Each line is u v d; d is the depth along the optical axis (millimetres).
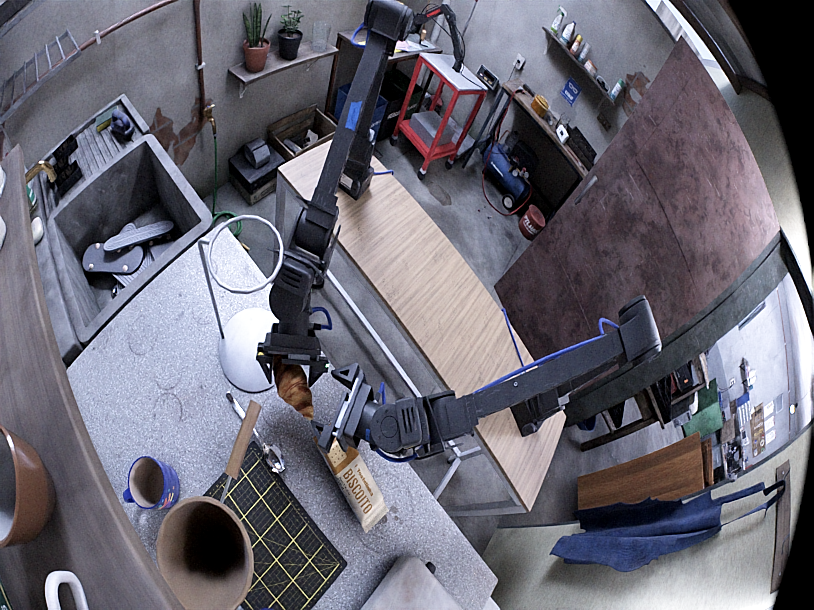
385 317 1848
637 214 924
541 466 789
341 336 1753
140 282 724
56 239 705
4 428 101
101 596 133
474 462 1668
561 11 1281
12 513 113
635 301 314
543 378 403
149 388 622
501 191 2600
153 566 161
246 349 689
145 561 155
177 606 154
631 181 902
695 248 616
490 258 2227
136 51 870
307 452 651
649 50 797
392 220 956
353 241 896
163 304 688
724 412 1563
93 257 917
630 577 542
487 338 888
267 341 551
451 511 1146
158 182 1007
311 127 2241
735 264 374
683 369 2208
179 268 726
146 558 159
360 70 446
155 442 590
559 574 893
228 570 360
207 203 1876
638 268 997
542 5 1380
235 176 1856
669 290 826
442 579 610
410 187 2282
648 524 563
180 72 1130
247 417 339
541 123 1729
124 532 153
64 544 135
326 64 1833
